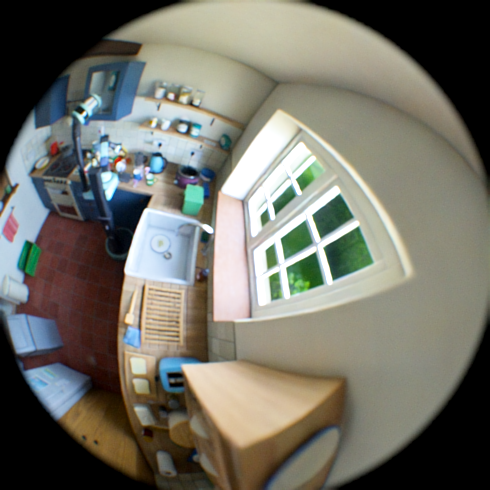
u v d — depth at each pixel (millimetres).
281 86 663
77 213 1020
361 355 168
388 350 126
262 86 758
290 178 870
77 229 1142
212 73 607
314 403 123
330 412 114
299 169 804
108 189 692
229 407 145
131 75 306
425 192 104
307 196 686
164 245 1220
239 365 397
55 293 669
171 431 282
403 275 257
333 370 203
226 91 797
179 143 1227
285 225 832
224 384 242
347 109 239
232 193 1334
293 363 298
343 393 146
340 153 288
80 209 1033
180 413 438
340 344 217
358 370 158
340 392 145
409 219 142
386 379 99
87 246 1197
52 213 833
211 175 1525
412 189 130
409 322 111
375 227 368
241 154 1042
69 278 893
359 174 243
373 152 199
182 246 1320
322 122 339
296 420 94
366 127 200
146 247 1120
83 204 989
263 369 341
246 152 965
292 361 304
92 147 806
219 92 799
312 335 284
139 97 617
